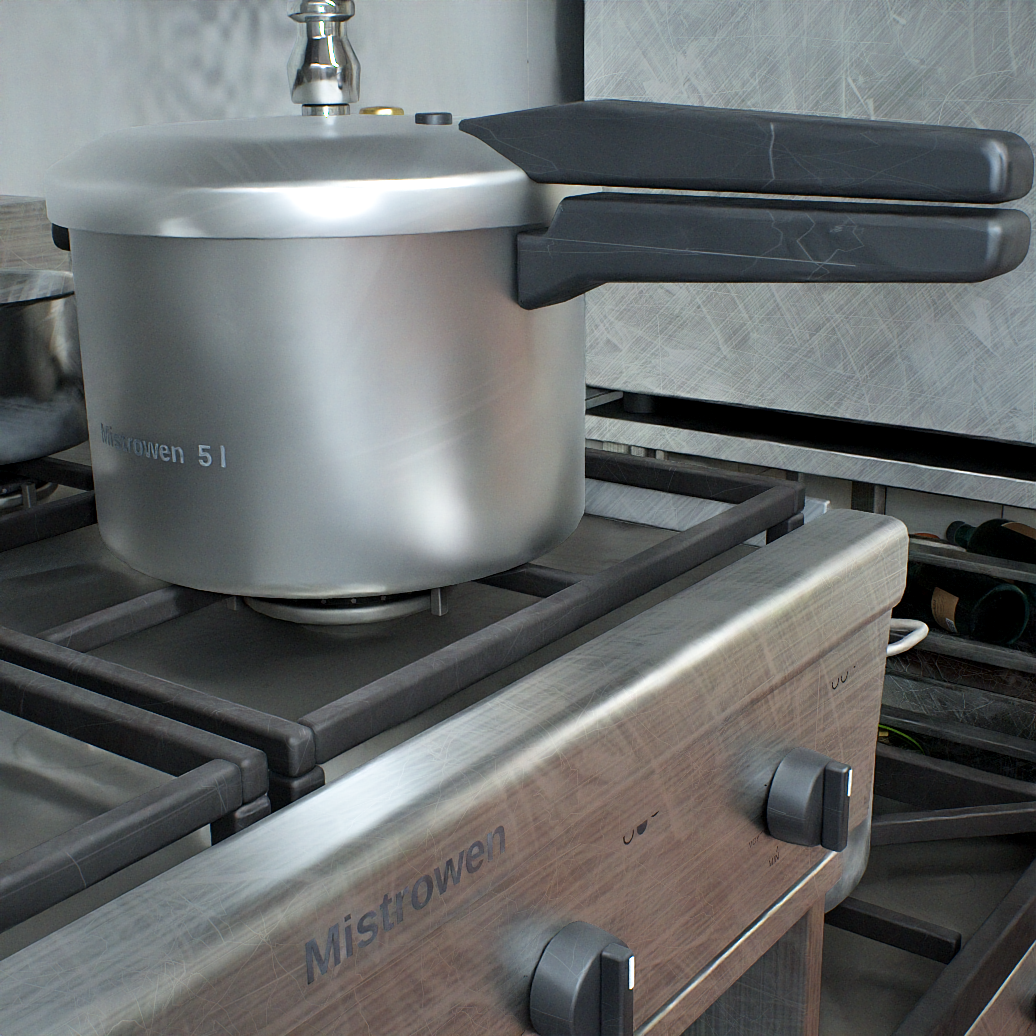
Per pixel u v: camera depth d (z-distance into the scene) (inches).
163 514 25.33
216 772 19.30
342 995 19.08
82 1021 15.36
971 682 67.64
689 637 24.82
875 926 48.26
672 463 33.21
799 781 28.40
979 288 58.87
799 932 34.37
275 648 28.06
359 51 59.03
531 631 24.34
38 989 15.68
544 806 21.41
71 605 30.40
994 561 64.76
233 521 24.74
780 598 26.80
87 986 15.73
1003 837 56.38
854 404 63.16
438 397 24.46
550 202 24.66
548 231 24.12
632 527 34.79
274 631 28.88
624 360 69.32
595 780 22.42
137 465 25.44
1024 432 59.22
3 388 33.24
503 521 25.78
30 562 33.01
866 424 68.47
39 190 48.55
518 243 24.52
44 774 23.28
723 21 62.41
